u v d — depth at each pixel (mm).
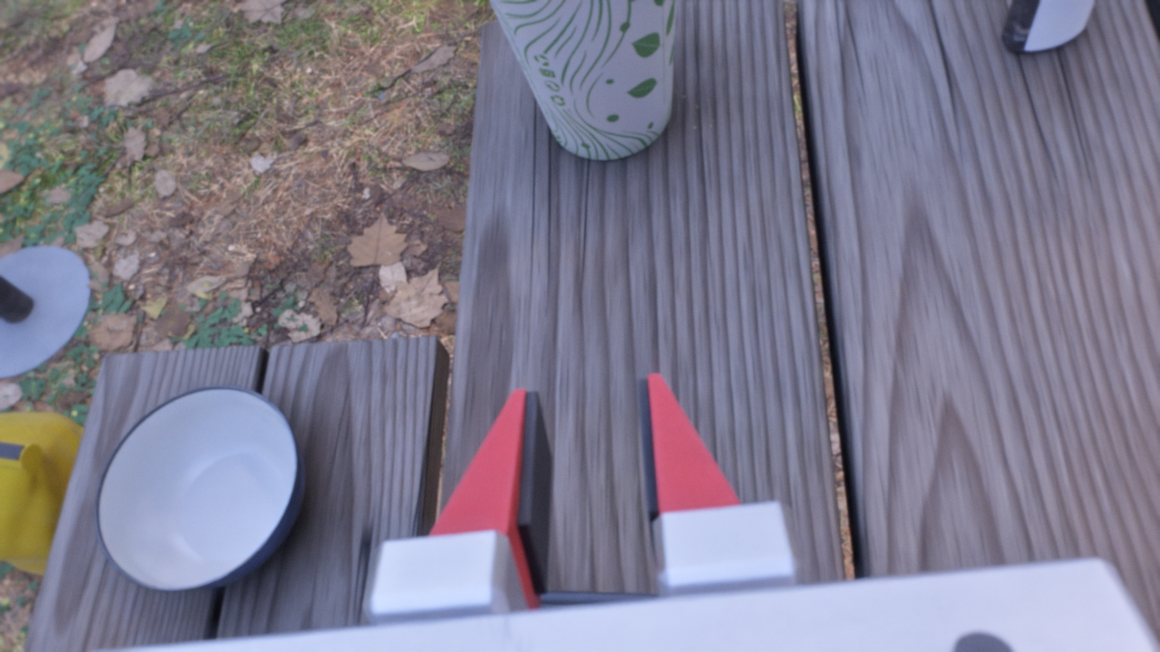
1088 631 96
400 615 118
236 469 707
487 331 369
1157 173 354
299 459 654
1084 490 307
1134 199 351
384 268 1311
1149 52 380
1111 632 96
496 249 386
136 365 768
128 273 1378
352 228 1352
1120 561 295
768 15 420
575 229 384
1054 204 355
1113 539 299
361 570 659
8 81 1612
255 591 664
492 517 133
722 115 399
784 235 368
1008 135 372
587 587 318
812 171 403
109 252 1404
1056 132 369
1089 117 370
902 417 327
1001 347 333
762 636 101
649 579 316
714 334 353
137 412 747
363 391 723
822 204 375
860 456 324
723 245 370
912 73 393
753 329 351
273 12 1585
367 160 1406
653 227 379
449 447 350
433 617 118
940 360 335
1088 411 318
